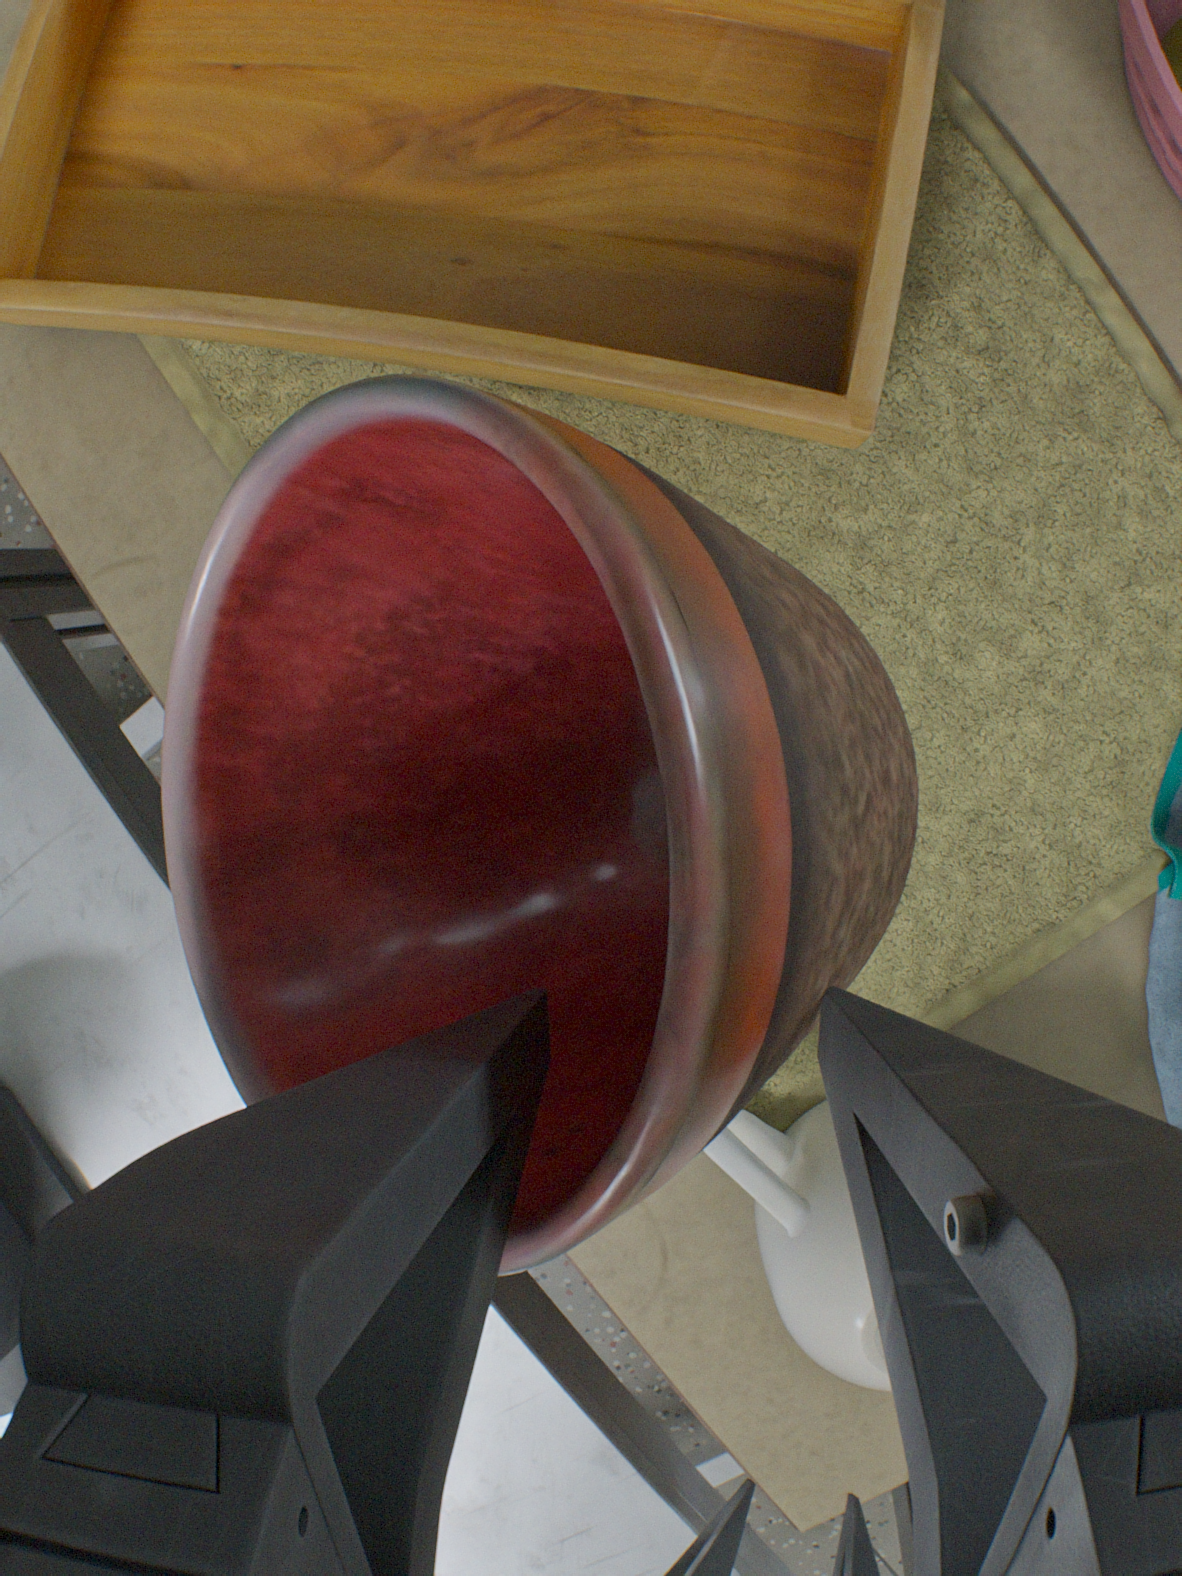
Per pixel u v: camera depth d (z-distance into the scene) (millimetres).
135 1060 513
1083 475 378
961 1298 106
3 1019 517
